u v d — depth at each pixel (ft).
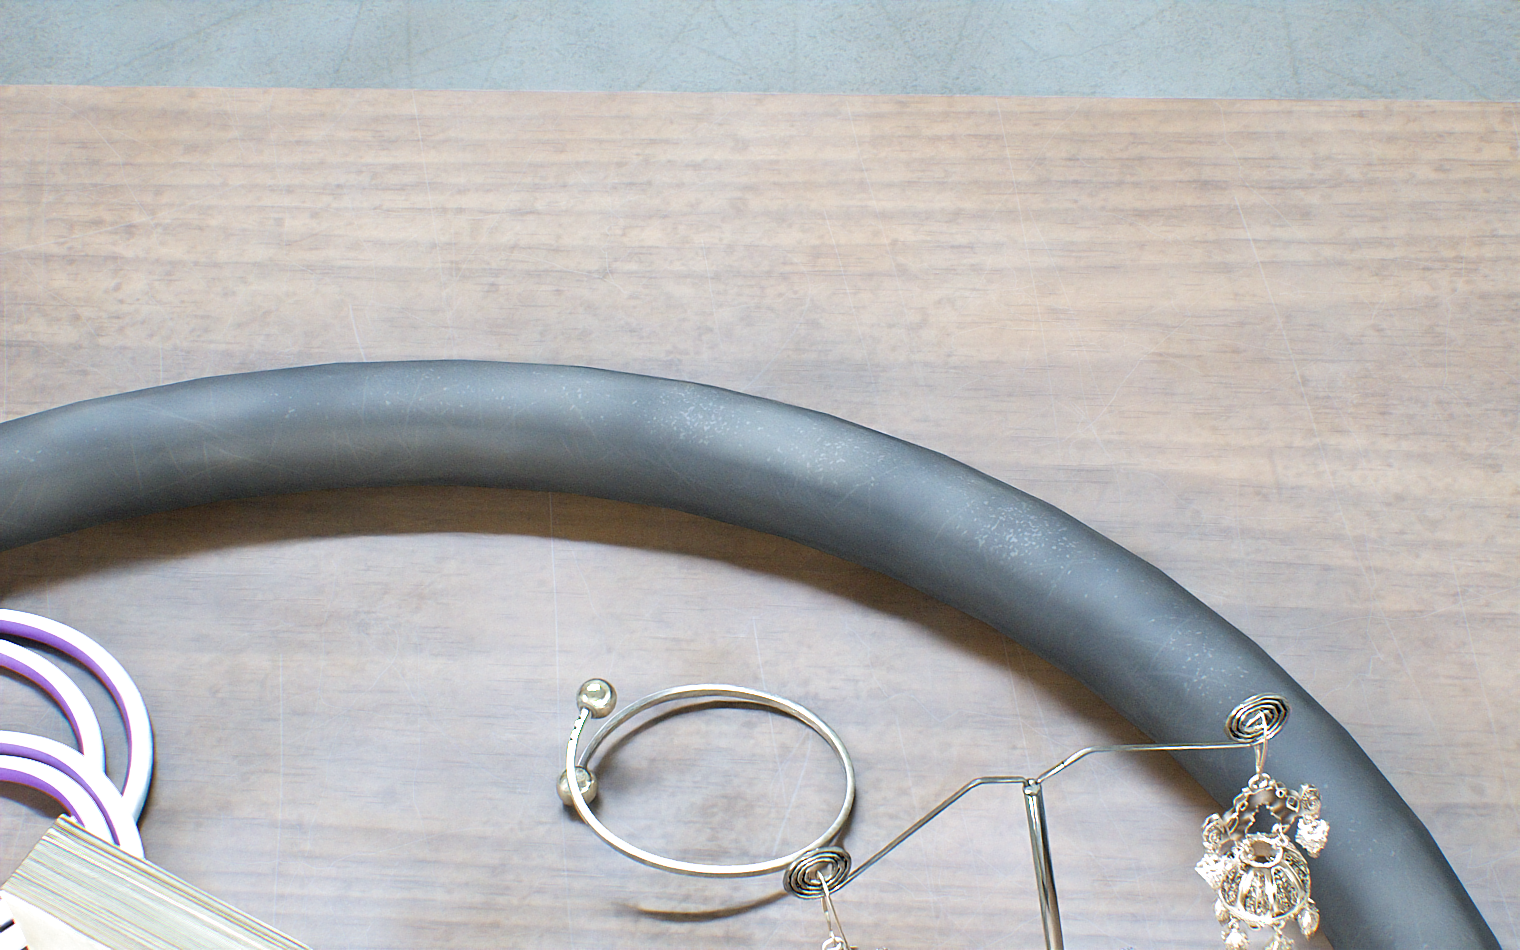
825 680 3.450
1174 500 3.532
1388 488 3.511
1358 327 3.639
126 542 3.657
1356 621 3.419
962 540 3.400
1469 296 3.646
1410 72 7.360
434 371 3.596
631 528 3.591
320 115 4.000
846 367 3.686
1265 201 3.757
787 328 3.728
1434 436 3.543
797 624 3.494
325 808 3.427
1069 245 3.752
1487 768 3.302
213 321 3.829
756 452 3.489
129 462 3.596
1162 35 7.507
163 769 3.478
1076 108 3.870
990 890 3.285
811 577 3.527
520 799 3.407
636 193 3.870
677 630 3.507
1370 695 3.366
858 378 3.675
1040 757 3.367
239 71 7.768
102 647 3.578
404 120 3.979
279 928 3.351
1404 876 3.108
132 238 3.918
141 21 7.901
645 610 3.526
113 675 3.527
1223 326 3.660
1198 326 3.664
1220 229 3.741
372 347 3.780
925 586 3.444
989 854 3.309
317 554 3.618
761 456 3.487
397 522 3.631
